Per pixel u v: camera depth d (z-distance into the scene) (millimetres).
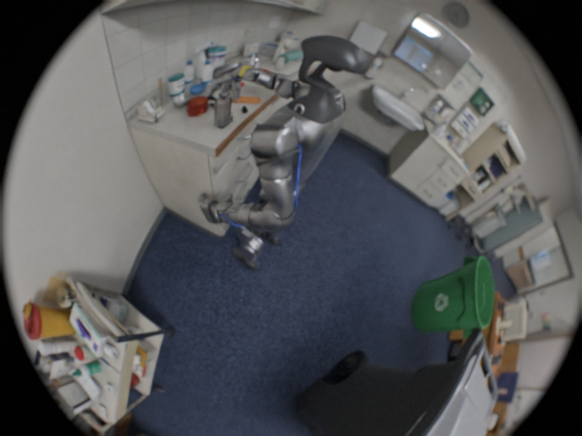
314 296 1350
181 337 969
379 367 807
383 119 1844
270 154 347
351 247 1591
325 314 1314
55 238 247
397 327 1402
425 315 1303
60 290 236
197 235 1292
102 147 417
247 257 1086
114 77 258
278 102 924
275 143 325
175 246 1209
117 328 402
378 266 1591
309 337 1217
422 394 365
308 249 1484
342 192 1801
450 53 638
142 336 532
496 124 908
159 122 531
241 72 476
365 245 1638
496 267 2570
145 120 507
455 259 1993
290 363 1102
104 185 530
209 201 599
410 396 403
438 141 1319
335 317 1322
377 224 1770
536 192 970
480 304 1028
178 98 579
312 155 435
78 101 165
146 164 763
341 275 1469
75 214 363
